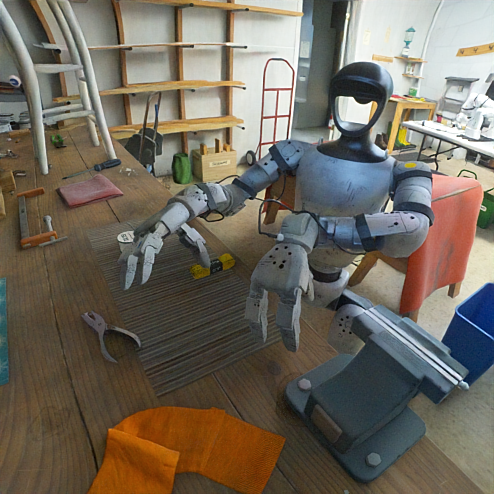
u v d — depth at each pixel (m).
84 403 0.414
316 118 5.670
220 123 3.211
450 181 1.715
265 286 0.470
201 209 0.582
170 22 2.647
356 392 0.372
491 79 3.934
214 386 0.451
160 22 2.605
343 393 0.372
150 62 2.778
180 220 0.520
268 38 3.210
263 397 0.440
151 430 0.388
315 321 1.744
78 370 0.459
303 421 0.406
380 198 0.660
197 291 0.617
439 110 4.507
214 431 0.384
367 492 0.331
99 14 2.358
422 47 4.411
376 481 0.341
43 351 0.481
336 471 0.352
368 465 0.345
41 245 0.713
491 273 2.174
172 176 3.478
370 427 0.336
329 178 0.681
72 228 0.802
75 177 1.091
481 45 3.880
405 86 4.678
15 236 0.761
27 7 2.198
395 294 1.959
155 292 0.610
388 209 2.981
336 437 0.348
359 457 0.354
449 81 4.272
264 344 0.515
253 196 0.764
